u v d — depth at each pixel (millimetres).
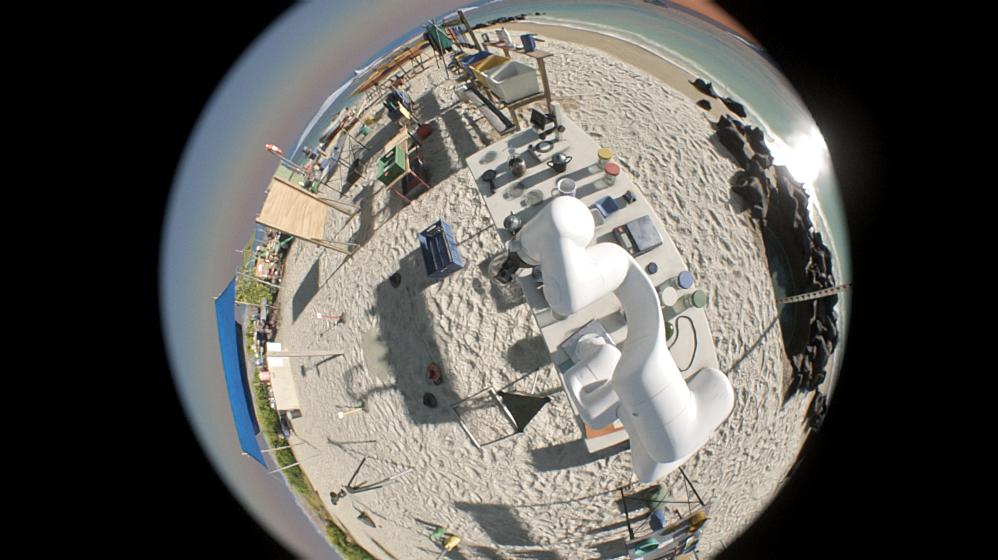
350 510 1872
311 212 1882
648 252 708
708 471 571
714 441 699
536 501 1138
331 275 2708
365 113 4818
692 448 97
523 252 319
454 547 1032
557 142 899
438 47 2180
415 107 3076
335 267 2690
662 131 1405
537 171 939
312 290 3001
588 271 221
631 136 1523
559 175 897
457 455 1486
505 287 1660
